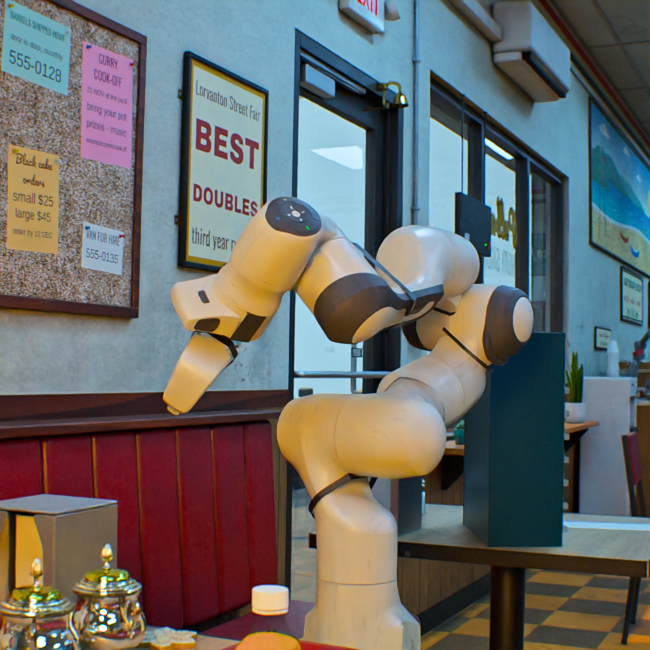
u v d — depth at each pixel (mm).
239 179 2956
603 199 7882
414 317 1439
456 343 1603
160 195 2627
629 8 6565
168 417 2442
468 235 4657
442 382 1524
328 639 1385
